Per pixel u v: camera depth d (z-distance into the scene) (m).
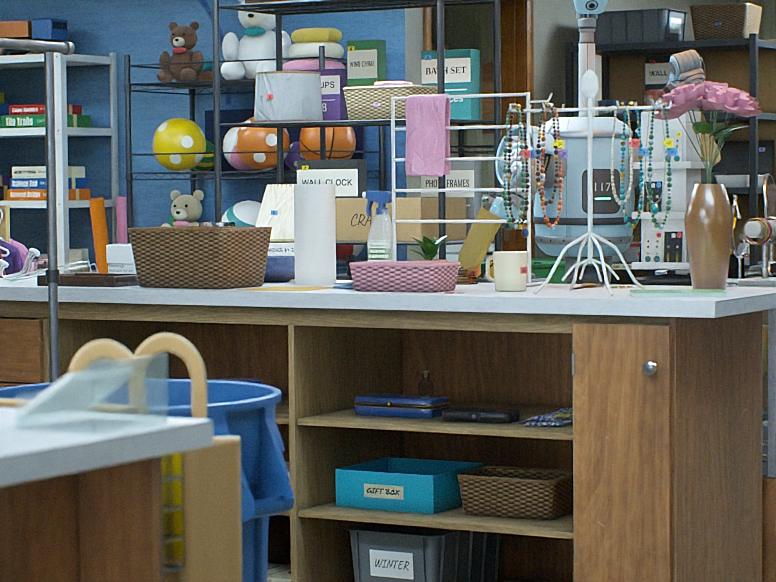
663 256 5.853
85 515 3.261
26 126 9.737
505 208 5.417
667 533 5.084
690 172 5.846
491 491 5.489
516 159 5.752
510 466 5.955
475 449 6.007
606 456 5.152
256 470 4.209
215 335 6.427
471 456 6.015
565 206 6.687
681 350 5.099
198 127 9.042
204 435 3.175
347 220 7.420
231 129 9.049
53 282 5.546
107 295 5.859
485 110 13.041
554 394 5.876
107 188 9.709
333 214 5.964
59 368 6.061
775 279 5.699
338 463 5.811
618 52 10.119
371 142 9.008
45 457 2.855
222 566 3.607
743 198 10.143
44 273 6.332
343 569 5.845
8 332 6.053
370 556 5.636
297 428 5.627
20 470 2.811
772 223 5.753
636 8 10.976
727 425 5.372
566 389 5.857
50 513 3.212
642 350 5.091
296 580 5.639
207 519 3.565
